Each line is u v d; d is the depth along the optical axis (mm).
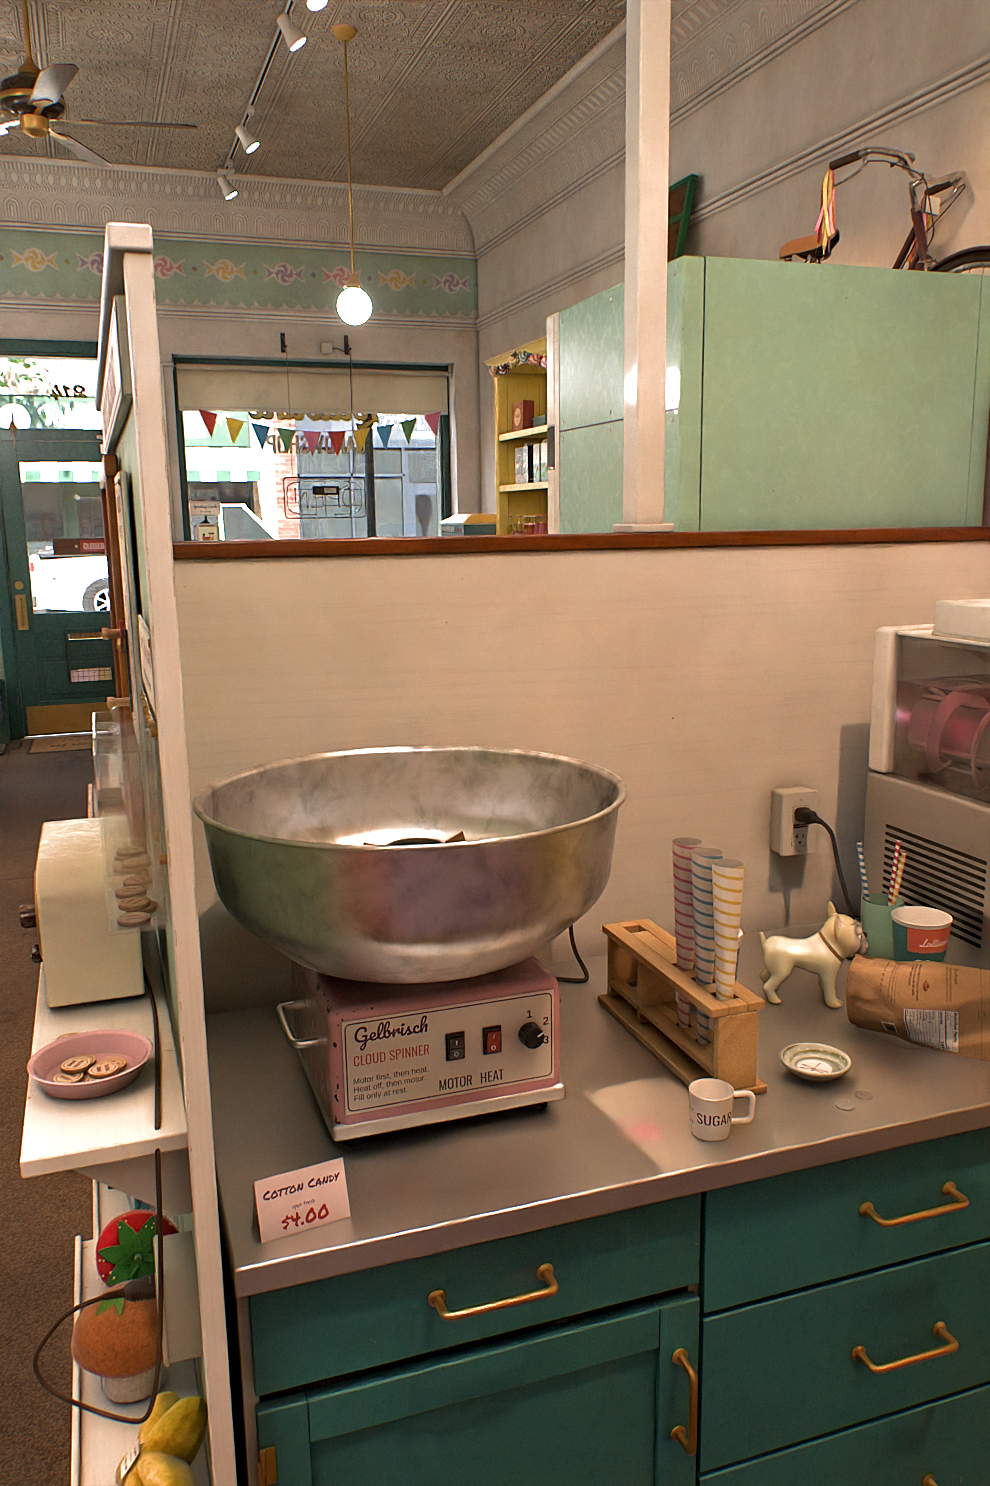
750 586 2022
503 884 1275
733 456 2111
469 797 1754
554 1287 1294
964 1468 1630
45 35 5637
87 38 5679
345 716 1821
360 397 8952
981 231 4016
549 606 1903
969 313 2224
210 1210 1150
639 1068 1600
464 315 9007
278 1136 1436
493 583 1863
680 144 5905
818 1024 1730
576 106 6565
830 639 2098
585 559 1909
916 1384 1567
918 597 2146
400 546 1793
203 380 8549
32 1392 2099
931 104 4178
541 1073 1463
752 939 2080
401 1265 1265
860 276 2131
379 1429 1300
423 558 1817
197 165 7727
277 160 7643
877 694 2000
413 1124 1413
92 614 8495
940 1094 1518
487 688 1893
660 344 1904
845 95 4647
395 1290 1268
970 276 2210
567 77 6228
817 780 2145
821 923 2156
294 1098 1530
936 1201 1518
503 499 7769
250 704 1768
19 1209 2660
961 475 2286
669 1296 1415
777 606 2048
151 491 1009
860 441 2195
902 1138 1455
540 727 1937
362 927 1264
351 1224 1255
